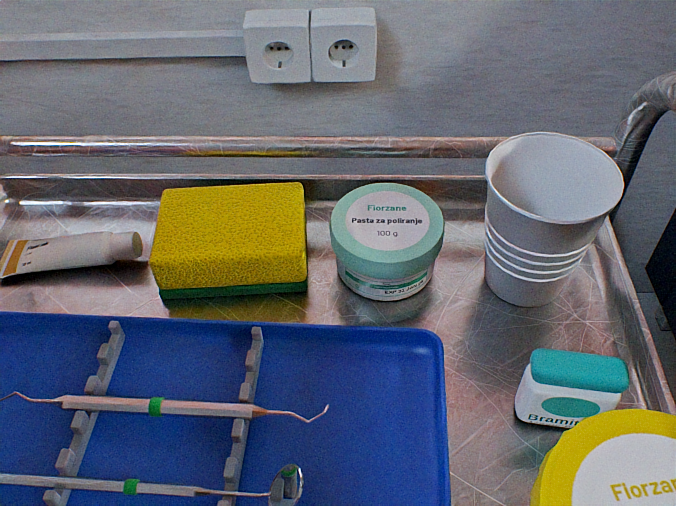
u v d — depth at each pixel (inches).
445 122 37.24
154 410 12.39
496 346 14.15
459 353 14.04
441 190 16.96
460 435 12.75
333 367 13.68
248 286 15.06
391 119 37.07
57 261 15.48
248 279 14.80
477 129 37.63
